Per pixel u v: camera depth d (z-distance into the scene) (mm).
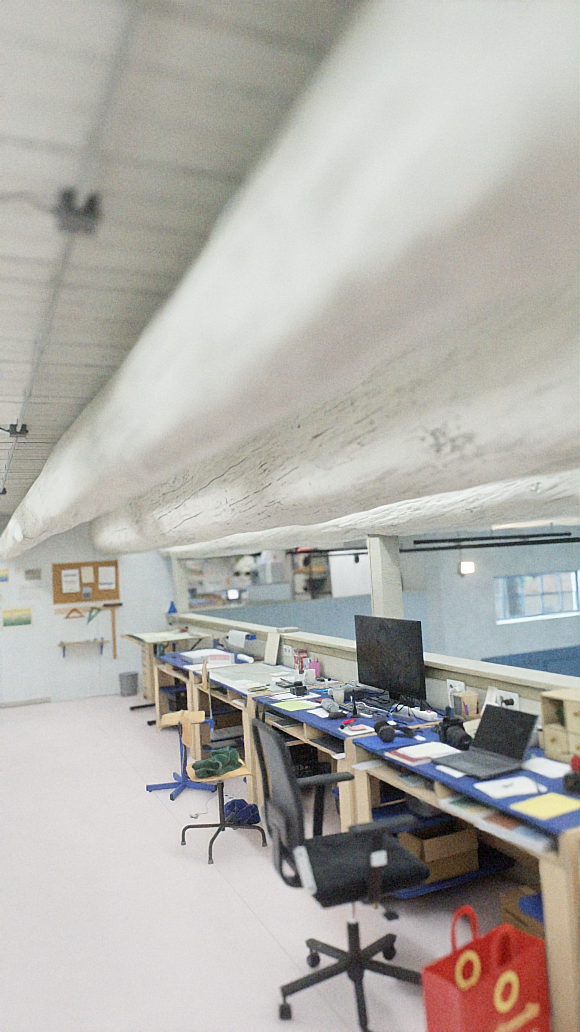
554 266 645
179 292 1235
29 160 1346
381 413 2627
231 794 5099
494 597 12243
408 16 535
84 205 1455
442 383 2278
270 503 3786
